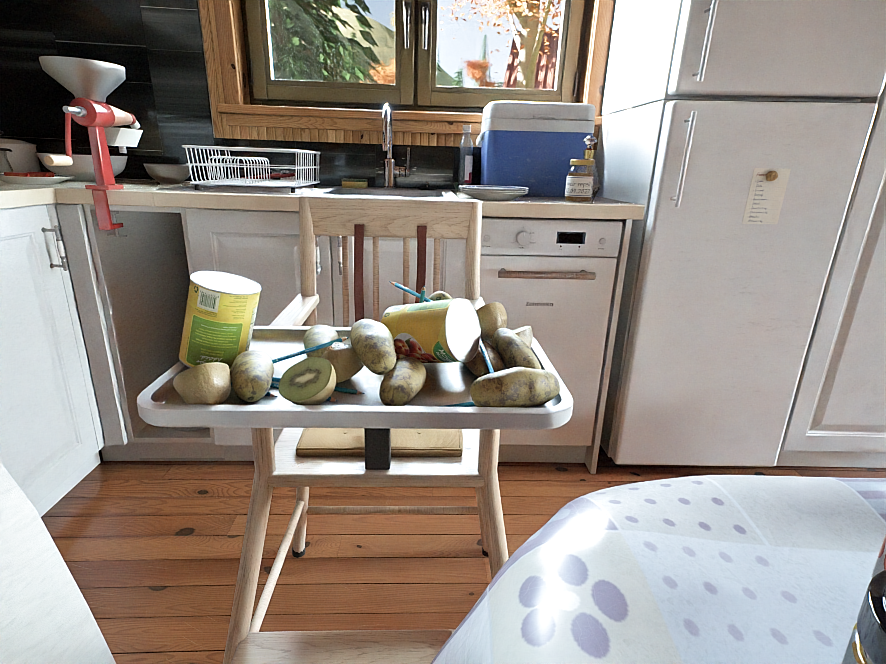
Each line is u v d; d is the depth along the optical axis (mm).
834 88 1337
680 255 1463
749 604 303
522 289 1509
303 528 1271
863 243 1495
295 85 1882
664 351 1557
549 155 1639
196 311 564
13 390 1265
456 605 1196
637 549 324
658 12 1437
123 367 1580
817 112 1354
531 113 1596
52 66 1226
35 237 1325
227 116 1848
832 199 1427
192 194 1374
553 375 536
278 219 1419
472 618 341
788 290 1507
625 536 335
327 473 740
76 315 1482
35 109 1836
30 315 1312
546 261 1485
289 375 524
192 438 1649
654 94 1445
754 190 1411
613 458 1693
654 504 374
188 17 1758
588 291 1518
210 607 1177
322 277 1474
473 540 1400
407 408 498
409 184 1951
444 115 1839
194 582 1243
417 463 770
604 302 1530
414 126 1876
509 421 499
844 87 1337
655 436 1650
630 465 1762
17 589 298
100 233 1461
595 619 280
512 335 606
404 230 962
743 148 1376
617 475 1715
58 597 316
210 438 1652
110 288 1509
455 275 1485
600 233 1460
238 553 1334
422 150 1914
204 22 1771
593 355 1584
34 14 1746
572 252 1475
